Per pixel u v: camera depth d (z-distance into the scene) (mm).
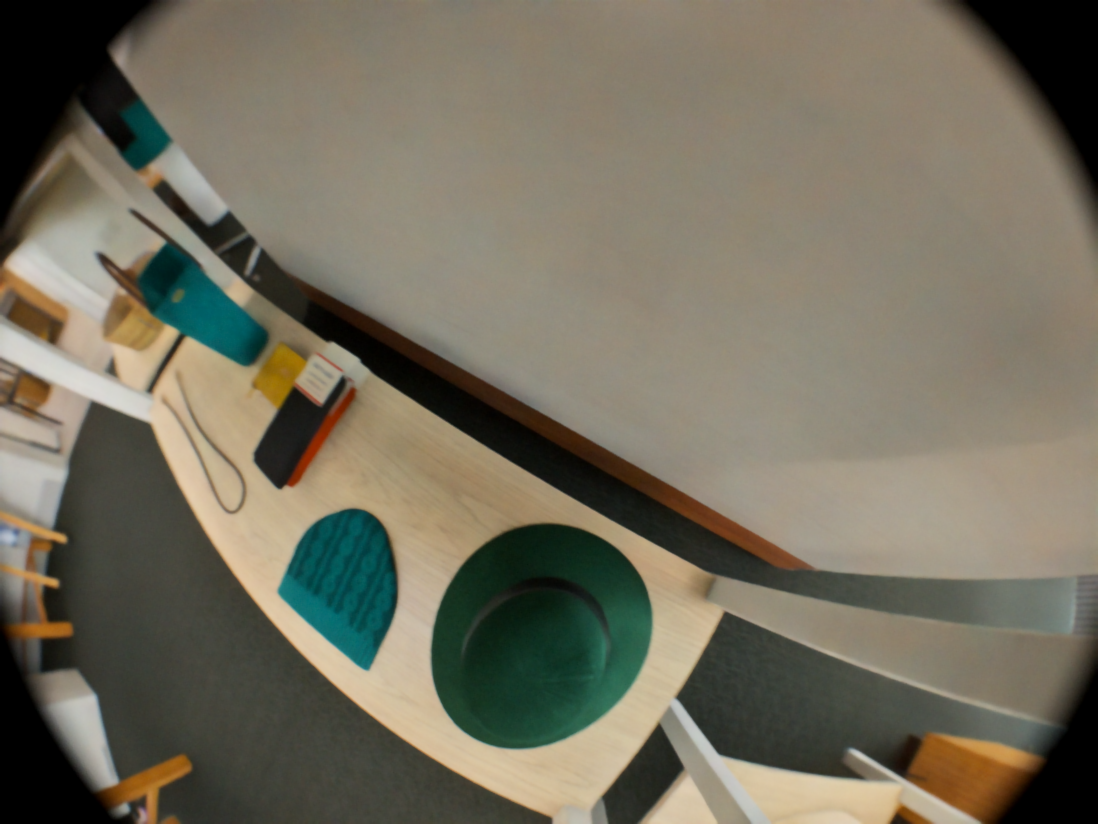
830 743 450
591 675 278
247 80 114
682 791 303
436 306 380
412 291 376
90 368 300
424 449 468
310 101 134
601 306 224
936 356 93
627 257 171
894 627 127
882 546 260
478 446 470
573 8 61
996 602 496
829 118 57
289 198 290
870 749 420
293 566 400
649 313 203
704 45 58
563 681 274
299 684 509
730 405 238
